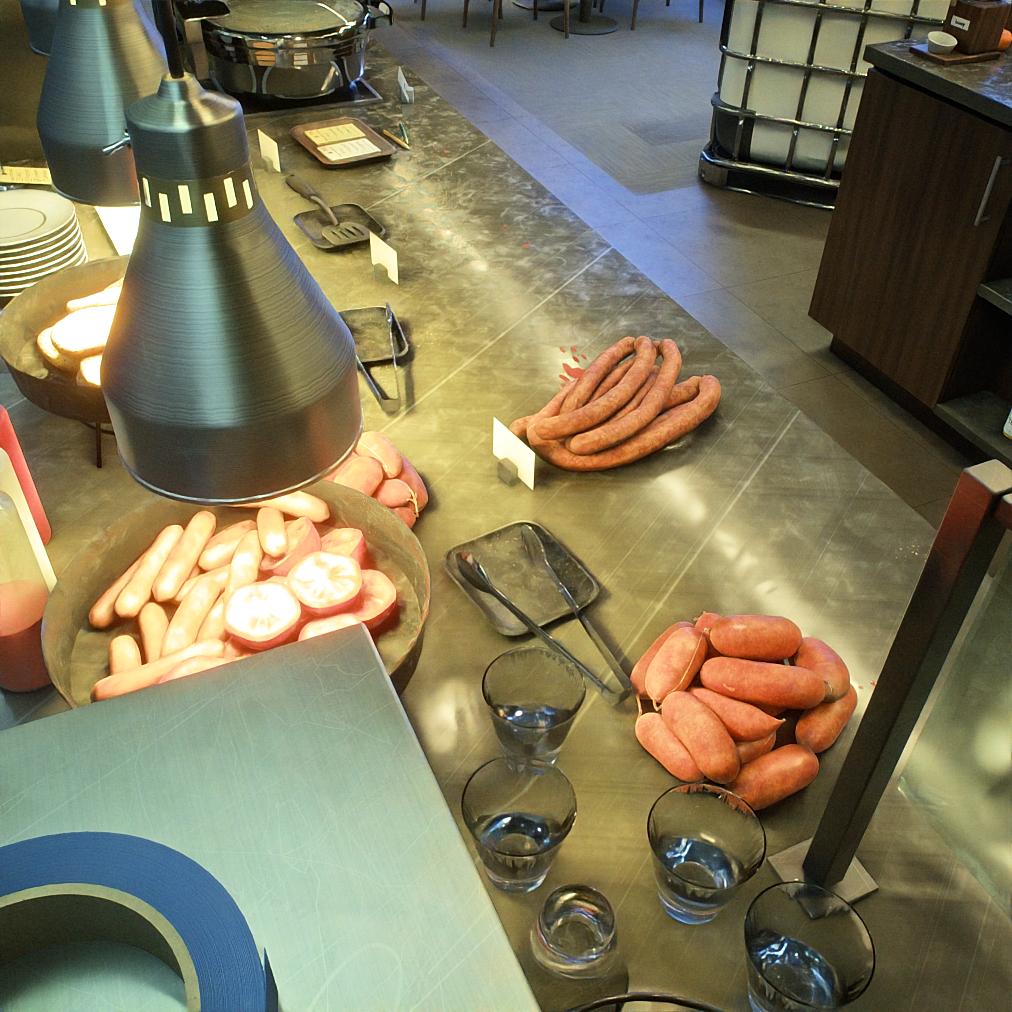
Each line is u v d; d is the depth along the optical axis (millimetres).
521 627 1024
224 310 615
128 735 324
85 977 265
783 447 1281
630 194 4108
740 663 907
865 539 1150
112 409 661
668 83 5188
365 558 968
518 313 1527
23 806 304
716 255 3705
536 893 813
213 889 258
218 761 317
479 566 1039
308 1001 262
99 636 885
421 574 899
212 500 670
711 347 1463
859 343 2991
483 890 286
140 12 980
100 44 959
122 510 1161
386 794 309
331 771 315
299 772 315
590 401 1266
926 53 2543
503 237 1724
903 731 685
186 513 972
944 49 2520
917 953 782
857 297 2949
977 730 947
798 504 1195
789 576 1101
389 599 885
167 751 320
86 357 1150
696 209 4011
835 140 3856
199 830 299
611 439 1188
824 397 3006
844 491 1216
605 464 1219
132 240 1672
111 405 658
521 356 1434
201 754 319
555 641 982
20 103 1875
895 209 2725
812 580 1097
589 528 1155
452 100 4922
